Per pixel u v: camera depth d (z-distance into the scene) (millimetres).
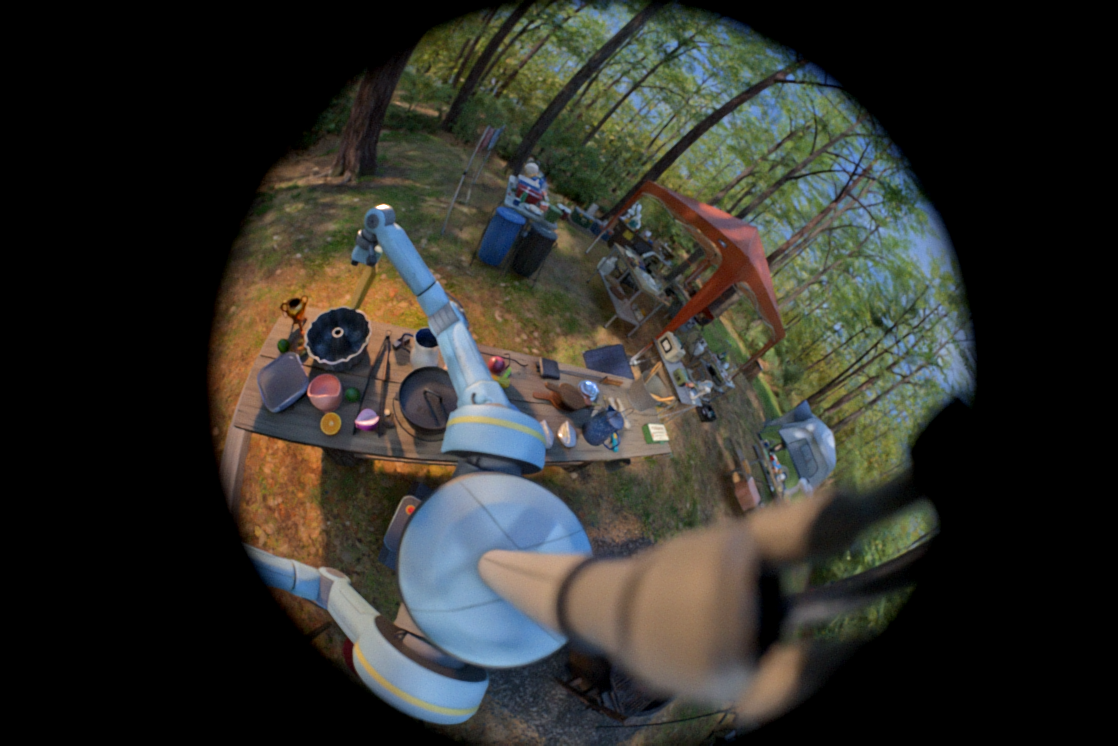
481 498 287
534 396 1072
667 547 62
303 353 469
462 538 235
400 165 2621
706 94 8036
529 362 1177
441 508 253
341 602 189
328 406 463
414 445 650
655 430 1429
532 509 310
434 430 618
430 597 173
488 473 343
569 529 328
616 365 2715
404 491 1057
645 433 1416
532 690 683
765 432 6097
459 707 97
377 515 881
